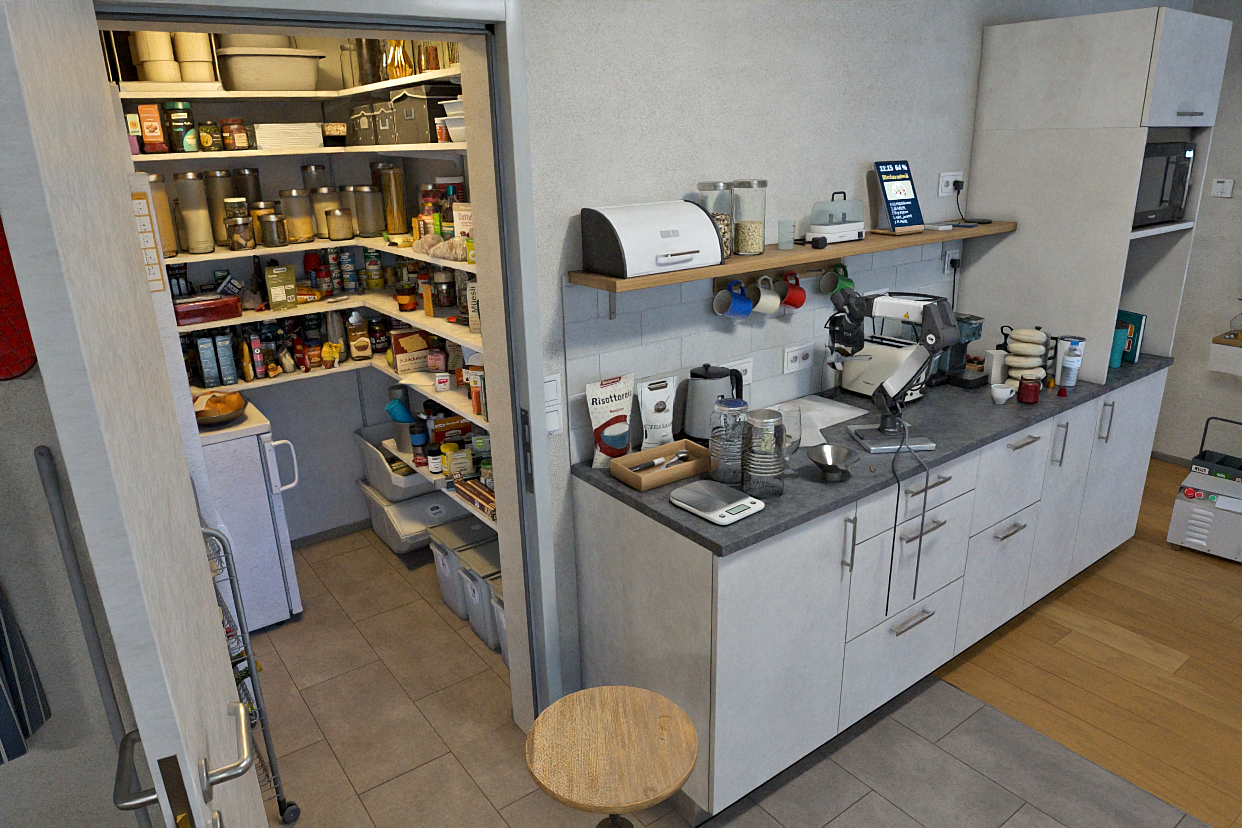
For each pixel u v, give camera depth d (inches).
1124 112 103.79
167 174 122.60
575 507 92.23
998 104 116.93
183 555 49.75
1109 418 117.76
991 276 123.60
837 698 91.45
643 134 85.88
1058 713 101.45
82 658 65.86
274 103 128.96
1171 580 130.28
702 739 81.24
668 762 54.07
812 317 109.10
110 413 32.94
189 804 36.55
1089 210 109.98
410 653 117.85
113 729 62.71
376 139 114.27
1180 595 125.98
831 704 91.01
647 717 58.38
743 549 74.68
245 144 115.52
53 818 67.49
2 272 54.62
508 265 80.21
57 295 28.84
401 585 136.20
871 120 106.77
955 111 117.16
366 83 112.01
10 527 60.53
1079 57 106.69
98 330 33.62
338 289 139.08
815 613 84.40
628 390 89.69
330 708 106.57
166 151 109.97
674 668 82.63
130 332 43.90
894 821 86.33
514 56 72.74
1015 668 110.37
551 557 90.01
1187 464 172.92
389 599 132.07
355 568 142.09
